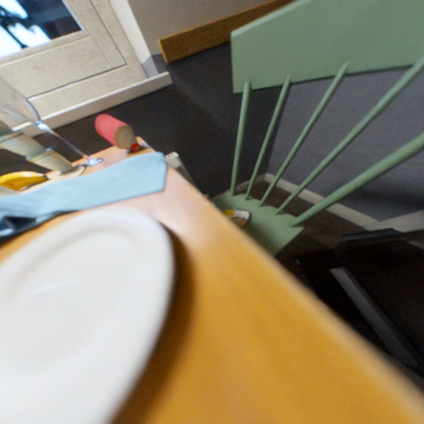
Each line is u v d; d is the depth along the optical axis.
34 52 0.300
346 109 0.449
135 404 0.051
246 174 0.937
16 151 0.224
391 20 0.114
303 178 0.792
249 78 0.209
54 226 0.152
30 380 0.058
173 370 0.054
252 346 0.054
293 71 0.178
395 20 0.113
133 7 0.252
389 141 0.422
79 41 0.311
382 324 0.250
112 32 0.318
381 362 0.421
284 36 0.157
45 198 0.183
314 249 0.680
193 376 0.052
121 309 0.067
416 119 0.357
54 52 0.308
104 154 0.309
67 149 0.384
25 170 0.382
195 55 0.341
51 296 0.084
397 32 0.116
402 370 0.404
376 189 0.538
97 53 0.334
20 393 0.054
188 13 0.284
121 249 0.096
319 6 0.130
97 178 0.189
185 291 0.073
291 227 0.354
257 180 1.074
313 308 0.057
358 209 0.655
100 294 0.077
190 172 0.679
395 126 0.392
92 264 0.093
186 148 0.553
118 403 0.052
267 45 0.170
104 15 0.297
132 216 0.103
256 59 0.187
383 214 0.581
